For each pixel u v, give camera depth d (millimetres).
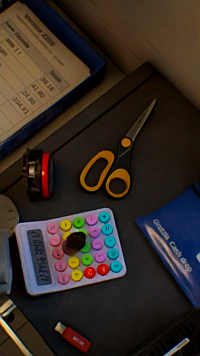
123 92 975
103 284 871
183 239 882
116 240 881
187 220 893
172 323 759
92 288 869
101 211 895
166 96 976
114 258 864
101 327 851
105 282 873
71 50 1128
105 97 971
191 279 866
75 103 1096
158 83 983
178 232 886
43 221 884
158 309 863
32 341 1663
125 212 909
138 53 1020
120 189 920
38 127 1057
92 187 909
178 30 857
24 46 1098
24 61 1088
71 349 840
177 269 873
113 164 921
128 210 910
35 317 852
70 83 1077
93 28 1106
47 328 848
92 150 939
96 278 862
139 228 901
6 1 1129
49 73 1082
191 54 873
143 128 956
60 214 903
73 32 1077
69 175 924
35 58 1091
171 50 915
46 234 880
